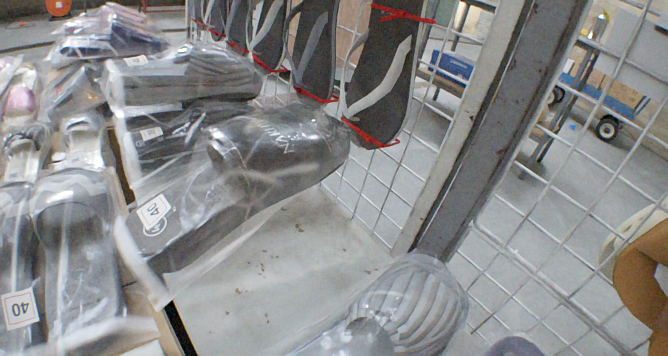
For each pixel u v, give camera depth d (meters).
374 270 0.378
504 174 0.327
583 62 1.076
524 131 0.298
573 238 1.117
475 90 0.321
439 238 0.402
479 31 7.870
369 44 0.396
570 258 1.009
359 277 0.365
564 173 1.636
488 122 0.312
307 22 0.486
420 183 1.236
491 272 0.897
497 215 1.154
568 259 1.002
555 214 1.243
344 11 1.557
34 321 0.187
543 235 1.099
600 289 0.890
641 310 0.191
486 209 1.174
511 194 1.307
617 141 2.693
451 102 2.208
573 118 2.900
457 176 0.359
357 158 1.299
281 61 0.593
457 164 0.375
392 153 1.392
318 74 0.499
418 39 0.350
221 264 0.341
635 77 0.203
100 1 3.121
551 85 0.263
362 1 0.420
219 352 0.259
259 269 0.347
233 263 0.346
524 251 1.003
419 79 2.539
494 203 1.220
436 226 0.401
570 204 1.346
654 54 0.185
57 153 0.475
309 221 0.427
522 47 0.262
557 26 0.230
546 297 0.837
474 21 7.893
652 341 0.134
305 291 0.335
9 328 0.173
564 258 1.004
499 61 0.290
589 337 0.718
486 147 0.321
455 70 1.664
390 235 0.961
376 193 1.127
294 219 0.425
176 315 0.616
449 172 0.375
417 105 1.986
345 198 1.070
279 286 0.334
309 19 0.480
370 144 0.446
